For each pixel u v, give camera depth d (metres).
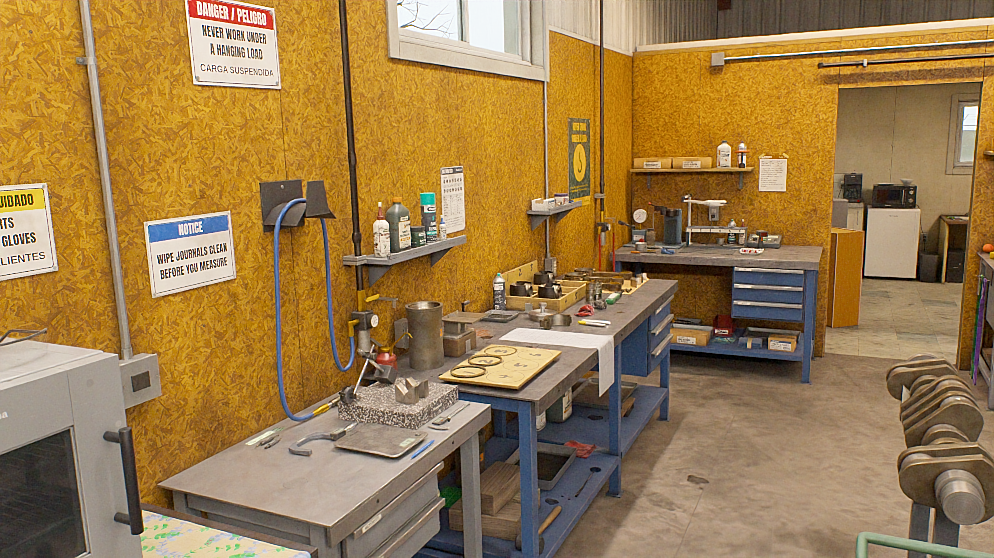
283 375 2.515
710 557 3.194
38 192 1.720
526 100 4.246
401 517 2.163
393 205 2.957
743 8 9.618
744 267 5.388
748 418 4.733
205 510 2.039
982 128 5.235
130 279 1.958
